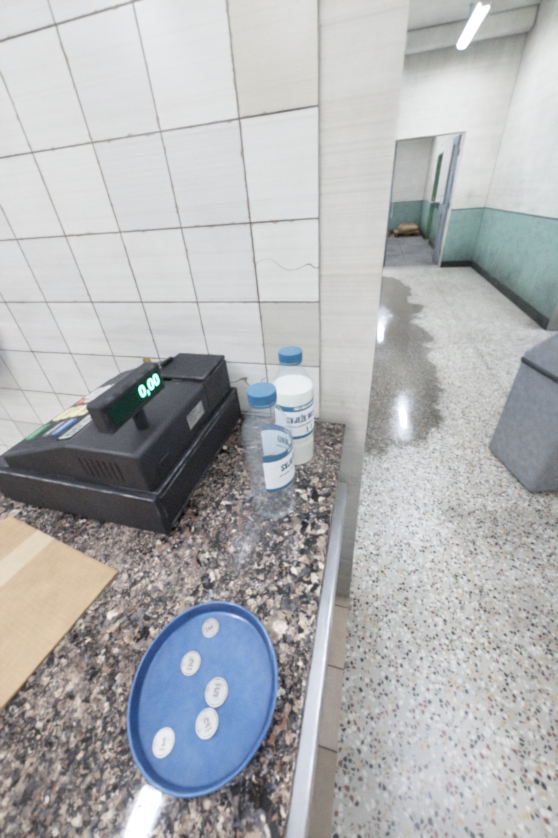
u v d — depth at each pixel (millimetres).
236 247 628
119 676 389
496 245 4890
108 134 577
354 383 733
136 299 756
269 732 338
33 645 421
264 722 341
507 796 835
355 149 502
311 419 626
